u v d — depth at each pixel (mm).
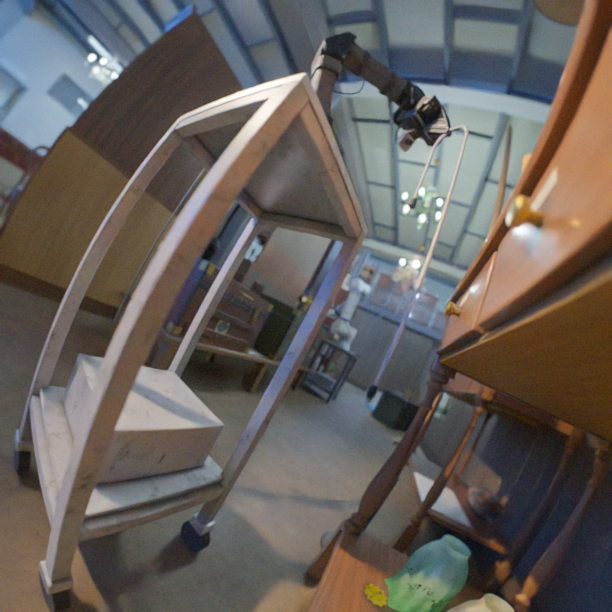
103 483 239
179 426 328
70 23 2106
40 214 886
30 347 639
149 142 1203
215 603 276
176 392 429
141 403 325
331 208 433
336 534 441
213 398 1257
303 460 1059
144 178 354
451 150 2402
